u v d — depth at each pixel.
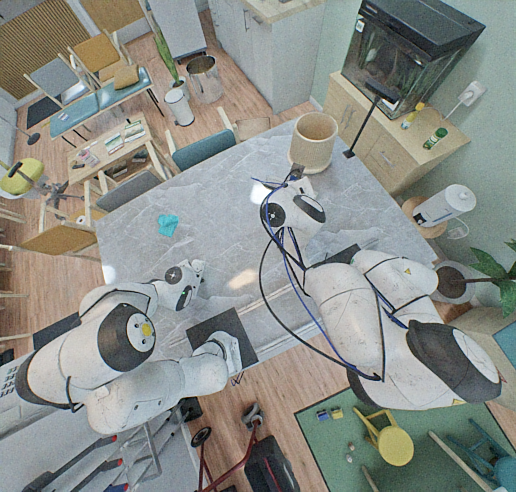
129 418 0.253
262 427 1.344
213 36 2.844
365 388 0.278
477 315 1.209
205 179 1.123
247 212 1.025
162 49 1.926
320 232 0.942
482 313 1.199
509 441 1.092
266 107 2.210
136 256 1.049
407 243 0.866
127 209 1.150
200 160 1.250
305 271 0.377
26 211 2.341
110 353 0.231
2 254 2.198
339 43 1.410
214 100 2.345
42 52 2.746
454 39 0.684
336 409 1.305
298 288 0.885
